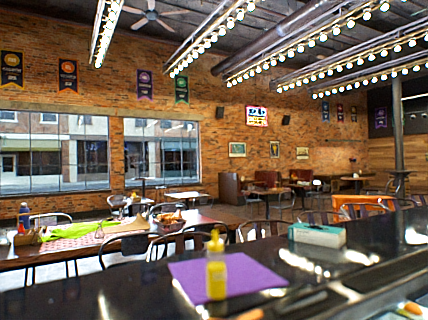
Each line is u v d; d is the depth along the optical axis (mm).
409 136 12597
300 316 691
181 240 1712
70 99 7508
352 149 13651
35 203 7042
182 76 9176
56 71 7360
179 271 981
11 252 1742
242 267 1005
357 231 1480
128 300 788
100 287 876
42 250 1767
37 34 7168
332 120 12954
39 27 7194
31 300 801
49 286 891
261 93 10860
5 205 6733
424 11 7340
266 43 6667
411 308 1204
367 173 12366
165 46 8919
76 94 7585
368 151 14311
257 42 6821
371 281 889
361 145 14028
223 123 9942
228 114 10060
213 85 9777
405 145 12749
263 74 10938
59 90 7354
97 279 938
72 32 7578
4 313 732
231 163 10066
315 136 12343
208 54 9710
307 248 1216
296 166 11704
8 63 6828
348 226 1595
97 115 7960
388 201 4388
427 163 11982
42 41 7219
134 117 8488
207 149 9585
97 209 7769
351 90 11798
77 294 832
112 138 8024
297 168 11730
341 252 1153
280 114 11331
